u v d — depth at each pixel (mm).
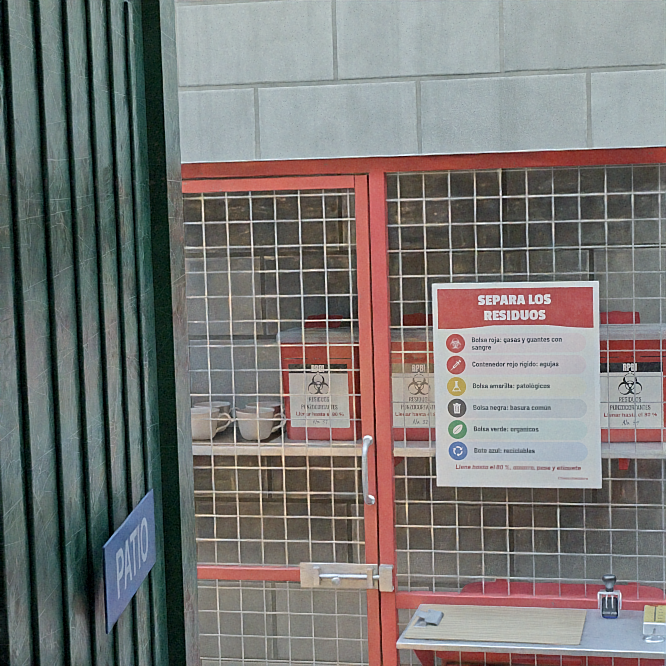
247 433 3791
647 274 3780
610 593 2997
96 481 1324
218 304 4021
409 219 3892
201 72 3970
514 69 3800
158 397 1658
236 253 4001
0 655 956
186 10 3962
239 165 3146
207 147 3986
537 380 3055
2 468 949
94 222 1344
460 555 3948
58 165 1211
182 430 1697
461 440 3099
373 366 3141
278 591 4062
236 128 3964
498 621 2995
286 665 4077
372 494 3153
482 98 3823
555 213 3813
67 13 1239
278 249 3972
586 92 3773
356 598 4018
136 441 1521
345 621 4031
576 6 3754
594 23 3749
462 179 3853
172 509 1669
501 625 2968
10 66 1056
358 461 3981
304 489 4019
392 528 3151
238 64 3947
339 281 3946
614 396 3614
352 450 3671
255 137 3960
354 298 3941
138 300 1542
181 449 1686
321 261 3951
